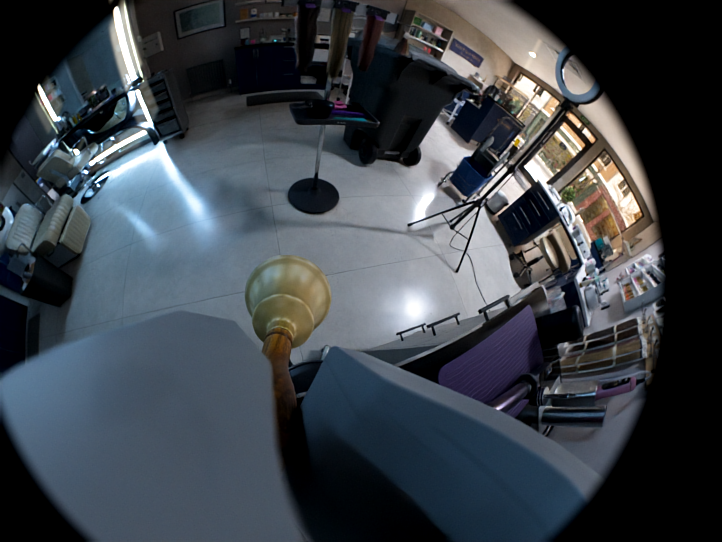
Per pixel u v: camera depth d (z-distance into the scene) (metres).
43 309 0.684
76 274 0.899
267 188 1.332
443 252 1.323
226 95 2.078
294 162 1.466
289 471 0.052
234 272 1.091
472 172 1.236
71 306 0.807
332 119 0.605
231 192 1.292
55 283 0.639
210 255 1.109
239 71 1.641
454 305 1.184
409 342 0.652
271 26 1.161
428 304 1.161
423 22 0.926
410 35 1.247
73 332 0.751
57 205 0.568
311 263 0.169
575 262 1.168
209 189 1.288
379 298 1.136
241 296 1.049
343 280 1.148
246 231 1.189
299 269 0.160
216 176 1.342
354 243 1.243
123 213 1.147
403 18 0.981
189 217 1.186
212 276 1.067
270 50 1.434
